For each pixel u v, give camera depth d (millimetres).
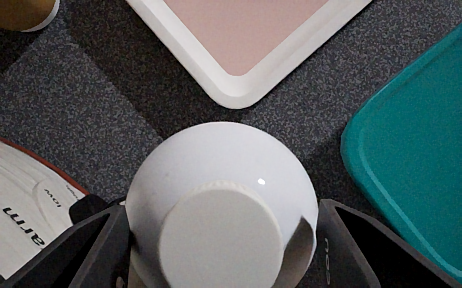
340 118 298
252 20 294
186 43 288
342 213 115
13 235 160
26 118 295
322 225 119
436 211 237
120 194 294
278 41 294
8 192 186
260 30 294
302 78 298
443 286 95
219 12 294
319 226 123
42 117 295
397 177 238
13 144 259
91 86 296
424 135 238
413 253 100
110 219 111
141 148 295
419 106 239
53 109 295
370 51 299
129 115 296
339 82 298
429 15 300
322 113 298
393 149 238
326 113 298
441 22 300
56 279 106
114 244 108
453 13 301
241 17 294
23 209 183
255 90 275
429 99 239
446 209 238
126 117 296
